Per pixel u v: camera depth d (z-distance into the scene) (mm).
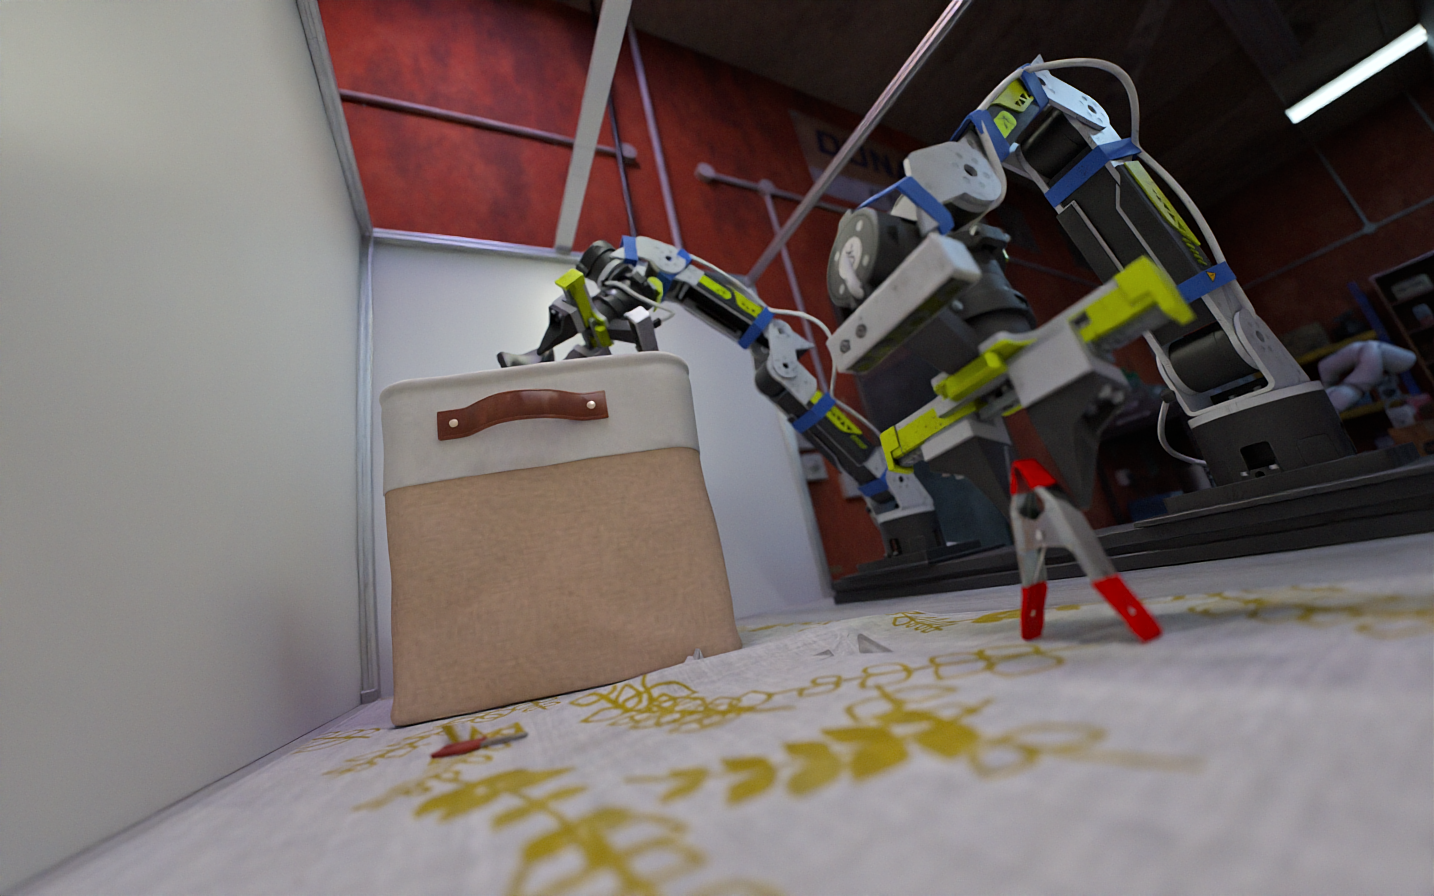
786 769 156
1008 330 270
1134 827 87
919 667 256
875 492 766
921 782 127
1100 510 2322
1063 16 2159
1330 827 73
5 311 173
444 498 438
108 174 231
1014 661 225
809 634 392
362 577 710
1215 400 435
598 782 178
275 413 446
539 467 458
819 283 1892
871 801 123
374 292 867
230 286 366
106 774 205
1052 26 2201
